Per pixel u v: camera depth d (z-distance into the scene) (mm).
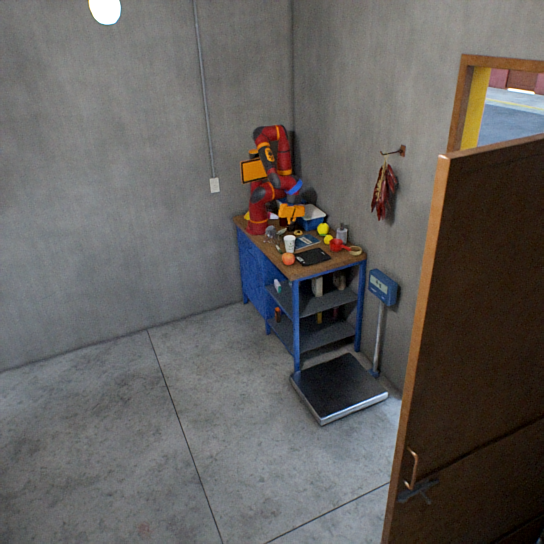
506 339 1208
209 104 3199
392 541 1478
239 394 3138
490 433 1441
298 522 2347
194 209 3516
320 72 2999
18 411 3110
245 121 3364
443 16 1984
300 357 3430
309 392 3014
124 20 2760
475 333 1135
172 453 2751
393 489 1341
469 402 1285
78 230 3220
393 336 2981
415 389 1120
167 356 3520
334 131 3021
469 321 1101
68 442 2862
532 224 1027
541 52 1631
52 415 3063
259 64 3216
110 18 1015
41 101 2772
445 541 1697
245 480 2569
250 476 2590
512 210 976
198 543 2282
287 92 3397
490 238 988
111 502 2497
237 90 3236
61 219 3138
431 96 2162
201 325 3839
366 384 3049
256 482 2555
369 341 3287
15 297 3251
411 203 2487
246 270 3751
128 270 3519
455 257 970
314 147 3322
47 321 3434
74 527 2387
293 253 3078
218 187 3509
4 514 2470
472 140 2142
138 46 2854
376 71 2481
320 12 2829
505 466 1614
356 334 3368
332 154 3116
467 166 846
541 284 1154
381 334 3112
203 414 3001
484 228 965
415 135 2327
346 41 2660
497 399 1348
